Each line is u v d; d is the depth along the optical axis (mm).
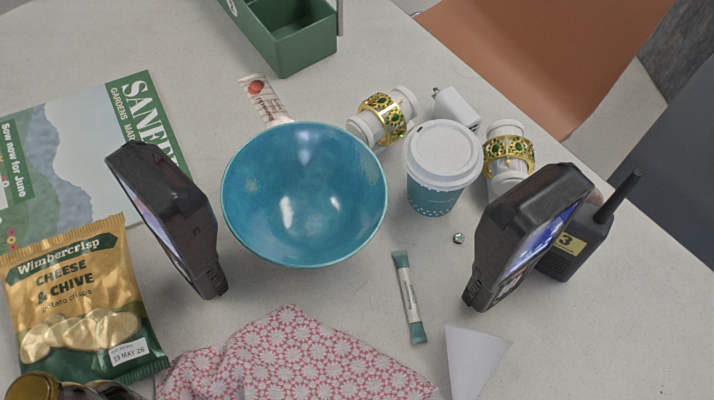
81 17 824
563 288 646
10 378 591
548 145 736
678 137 869
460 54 1197
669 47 1648
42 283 590
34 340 566
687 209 912
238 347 581
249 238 602
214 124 742
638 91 1726
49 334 564
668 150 890
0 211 674
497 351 562
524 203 444
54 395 367
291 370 583
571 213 491
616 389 596
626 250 669
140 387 589
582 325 627
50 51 794
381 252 663
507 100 768
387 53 803
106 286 592
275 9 784
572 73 1092
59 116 738
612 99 1711
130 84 764
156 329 617
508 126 670
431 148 613
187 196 448
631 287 648
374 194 626
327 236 655
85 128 730
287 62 755
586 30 1037
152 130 730
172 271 648
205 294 598
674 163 893
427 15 1243
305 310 629
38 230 663
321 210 672
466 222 683
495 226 465
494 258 496
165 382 578
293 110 755
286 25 819
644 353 614
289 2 790
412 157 605
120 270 607
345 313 629
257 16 775
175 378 575
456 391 571
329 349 603
